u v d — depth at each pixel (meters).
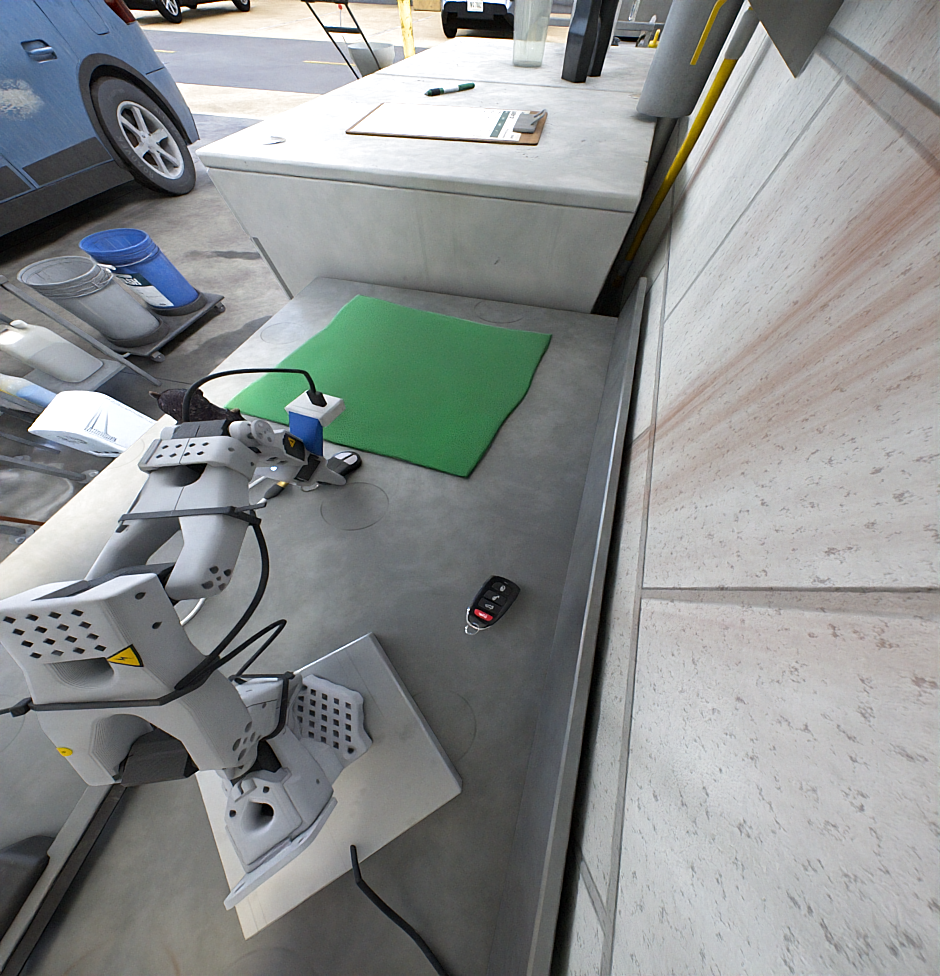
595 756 0.207
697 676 0.147
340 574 0.336
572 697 0.222
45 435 1.204
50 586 0.137
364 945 0.214
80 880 0.227
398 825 0.232
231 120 3.823
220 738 0.152
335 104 0.598
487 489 0.389
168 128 2.520
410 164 0.454
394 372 0.483
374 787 0.242
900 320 0.112
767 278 0.198
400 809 0.236
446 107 0.586
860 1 0.201
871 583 0.095
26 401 1.226
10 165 1.926
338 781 0.243
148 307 1.812
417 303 0.578
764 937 0.091
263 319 1.925
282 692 0.224
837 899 0.080
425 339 0.522
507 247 0.506
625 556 0.263
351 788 0.241
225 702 0.157
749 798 0.108
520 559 0.346
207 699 0.147
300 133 0.514
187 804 0.247
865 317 0.125
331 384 0.468
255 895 0.214
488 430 0.428
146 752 0.155
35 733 0.267
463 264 0.549
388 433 0.424
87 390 1.392
